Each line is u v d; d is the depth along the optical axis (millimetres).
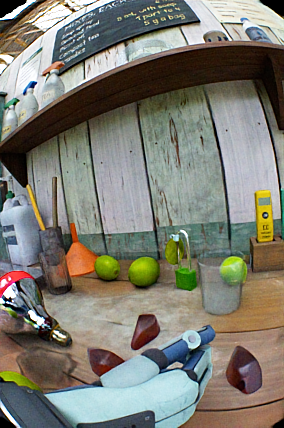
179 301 330
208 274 417
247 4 241
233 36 364
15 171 727
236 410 88
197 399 76
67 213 729
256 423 54
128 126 567
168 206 561
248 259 444
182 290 369
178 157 526
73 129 650
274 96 335
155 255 602
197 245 545
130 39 500
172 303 328
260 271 359
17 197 683
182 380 78
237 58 296
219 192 498
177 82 437
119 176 606
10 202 700
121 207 621
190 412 69
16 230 641
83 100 464
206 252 537
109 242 661
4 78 856
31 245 677
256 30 240
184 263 512
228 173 479
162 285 406
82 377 169
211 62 331
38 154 745
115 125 583
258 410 73
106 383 72
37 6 756
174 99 497
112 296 386
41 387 137
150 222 590
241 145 451
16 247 657
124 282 450
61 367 183
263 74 339
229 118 449
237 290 319
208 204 515
